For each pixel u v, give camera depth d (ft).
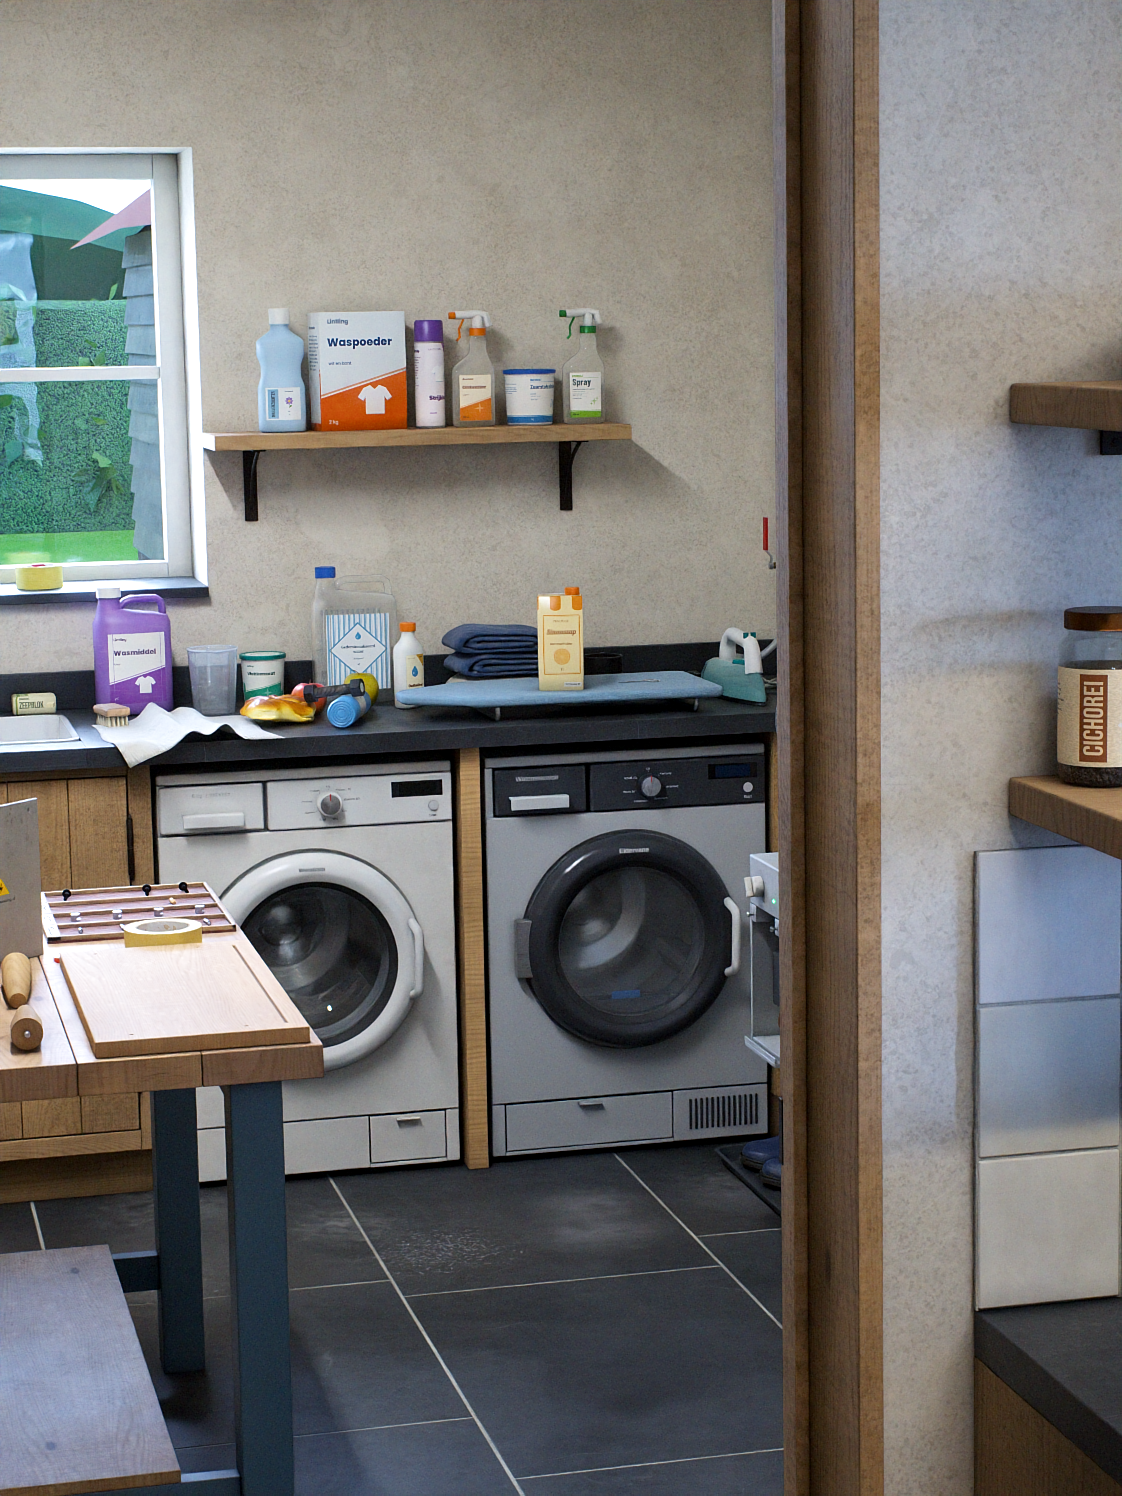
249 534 21.362
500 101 21.373
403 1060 20.178
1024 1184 8.240
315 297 21.247
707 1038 20.678
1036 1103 8.217
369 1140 20.212
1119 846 7.419
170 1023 13.062
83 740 19.568
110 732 19.884
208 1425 15.739
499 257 21.523
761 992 16.907
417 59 21.193
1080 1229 8.299
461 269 21.469
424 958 20.117
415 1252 18.560
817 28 7.977
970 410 7.937
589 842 20.312
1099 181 7.936
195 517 21.816
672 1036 20.505
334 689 20.090
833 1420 8.463
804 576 8.318
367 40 21.092
